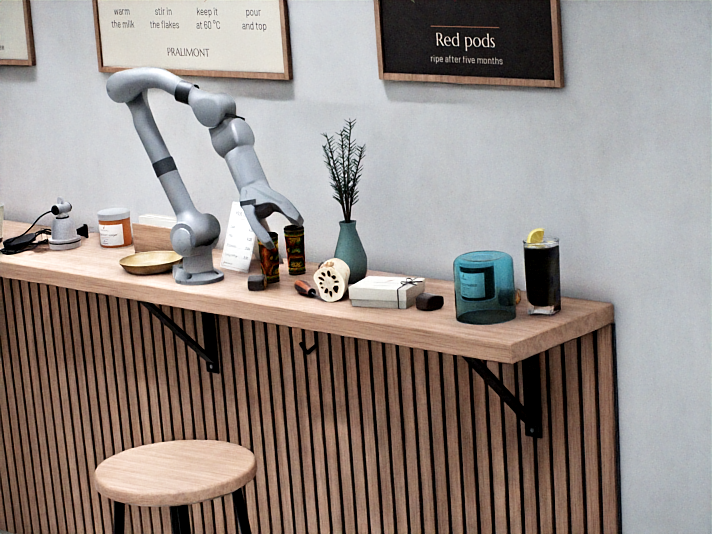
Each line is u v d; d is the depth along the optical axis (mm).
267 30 4055
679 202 3434
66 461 4898
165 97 4341
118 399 4693
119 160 4504
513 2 3585
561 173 3607
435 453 3974
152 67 3947
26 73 4683
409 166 3871
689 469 3548
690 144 3390
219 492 3602
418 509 4045
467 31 3678
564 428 3720
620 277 3564
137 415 4645
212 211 4314
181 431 4540
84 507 4886
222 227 4303
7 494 5124
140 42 4348
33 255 4401
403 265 3942
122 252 4362
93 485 4837
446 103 3766
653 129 3439
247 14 4087
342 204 3875
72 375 4794
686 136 3392
